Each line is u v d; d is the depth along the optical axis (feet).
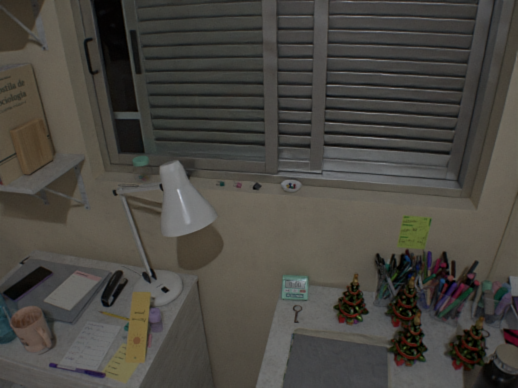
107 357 2.927
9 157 2.997
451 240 3.104
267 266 3.687
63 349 2.990
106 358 2.918
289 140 3.339
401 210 3.078
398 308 3.024
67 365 2.836
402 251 3.266
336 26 2.871
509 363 2.060
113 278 3.566
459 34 2.693
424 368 2.734
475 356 2.556
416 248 3.218
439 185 3.145
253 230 3.513
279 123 3.266
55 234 4.190
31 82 3.153
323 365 2.805
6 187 2.968
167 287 3.565
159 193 3.552
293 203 3.279
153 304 3.408
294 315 3.302
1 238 4.489
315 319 3.249
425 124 3.077
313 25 2.835
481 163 2.887
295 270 3.634
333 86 3.082
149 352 2.975
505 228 2.929
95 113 3.520
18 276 3.727
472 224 2.988
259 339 4.251
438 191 3.133
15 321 2.926
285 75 3.060
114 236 3.971
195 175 3.606
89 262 4.036
